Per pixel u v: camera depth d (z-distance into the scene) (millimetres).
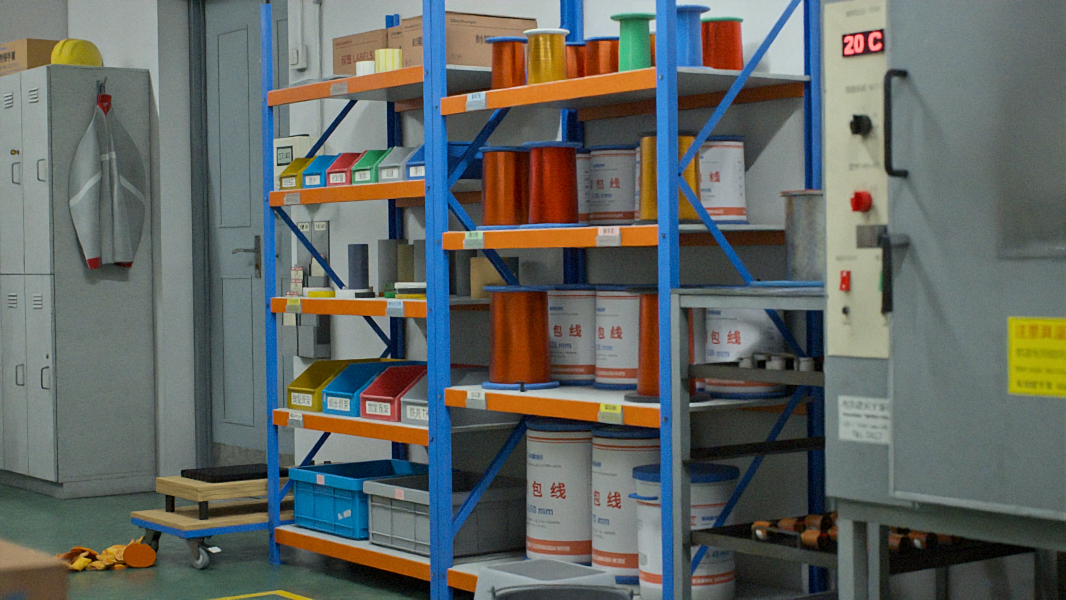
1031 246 3449
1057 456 3014
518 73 4960
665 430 4247
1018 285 3070
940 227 3205
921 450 3253
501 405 4785
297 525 5831
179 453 7718
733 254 4348
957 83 3167
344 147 6408
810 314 4545
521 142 5546
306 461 5929
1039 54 157
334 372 5932
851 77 3458
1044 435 3034
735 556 4809
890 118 3234
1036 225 157
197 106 7700
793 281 4198
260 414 7379
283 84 7155
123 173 7643
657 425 4270
